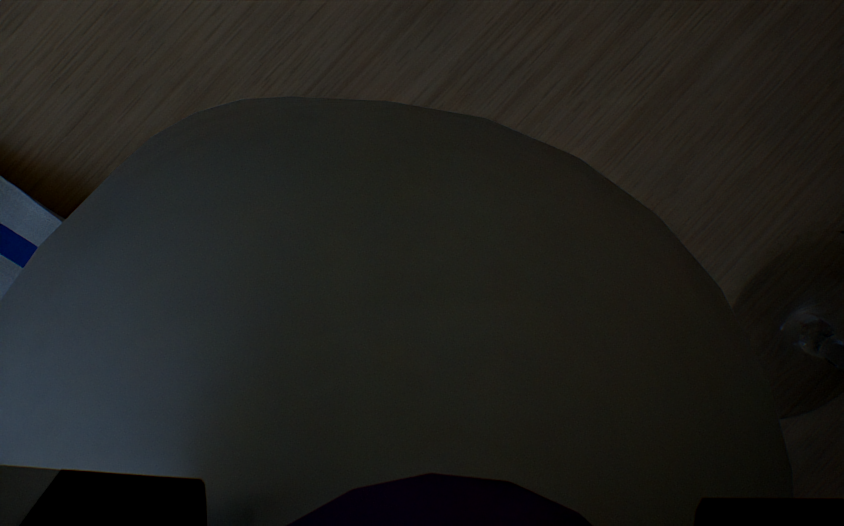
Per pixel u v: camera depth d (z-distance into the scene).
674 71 0.578
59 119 0.516
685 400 0.150
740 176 0.601
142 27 0.514
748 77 0.588
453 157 0.158
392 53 0.543
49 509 0.115
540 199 0.157
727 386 0.156
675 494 0.143
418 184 0.154
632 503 0.137
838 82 0.601
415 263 0.146
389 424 0.133
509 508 0.116
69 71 0.512
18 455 0.151
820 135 0.606
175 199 0.158
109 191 0.166
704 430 0.150
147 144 0.276
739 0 0.576
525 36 0.556
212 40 0.523
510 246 0.150
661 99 0.580
